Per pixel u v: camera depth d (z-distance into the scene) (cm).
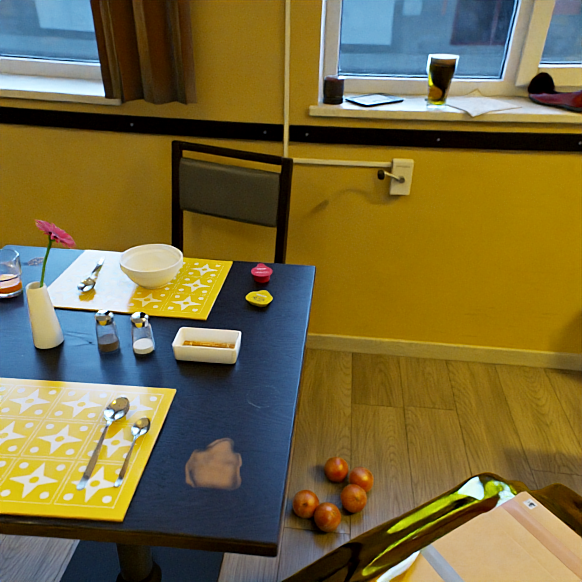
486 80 205.5
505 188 200.7
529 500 102.8
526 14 194.2
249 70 189.6
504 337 231.0
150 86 182.2
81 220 224.0
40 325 109.7
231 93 193.9
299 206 211.6
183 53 176.9
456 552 92.7
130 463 87.1
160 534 77.7
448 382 224.9
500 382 225.8
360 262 220.6
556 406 214.9
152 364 108.6
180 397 100.7
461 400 216.1
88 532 78.7
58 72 219.1
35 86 204.3
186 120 198.7
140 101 198.5
